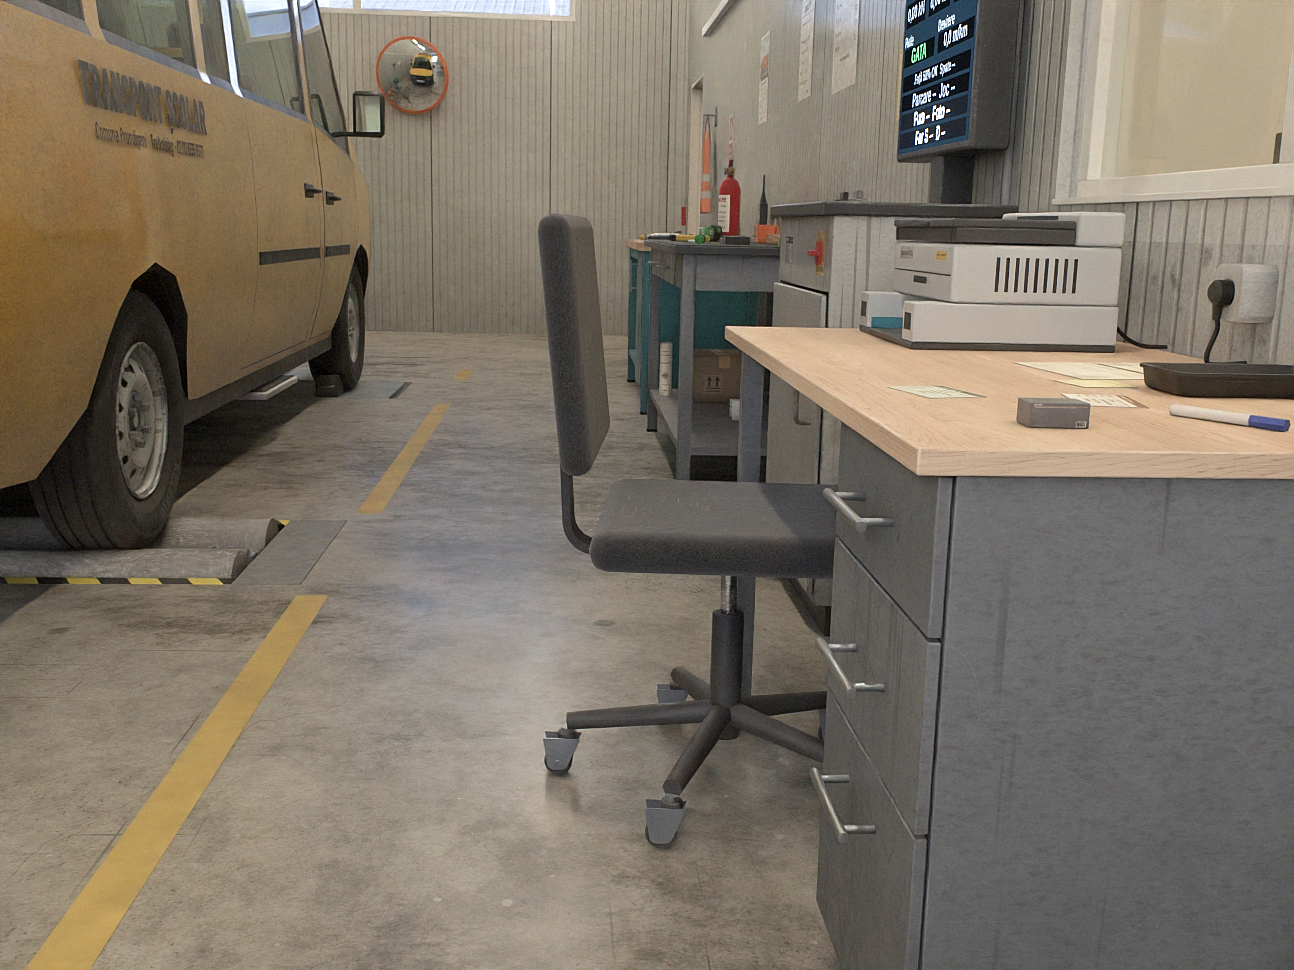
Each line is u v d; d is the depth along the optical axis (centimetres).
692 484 230.6
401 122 1078.7
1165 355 208.8
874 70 428.2
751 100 712.0
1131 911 125.2
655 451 548.1
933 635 118.3
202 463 497.7
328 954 167.2
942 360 191.9
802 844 200.2
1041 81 277.5
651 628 306.2
